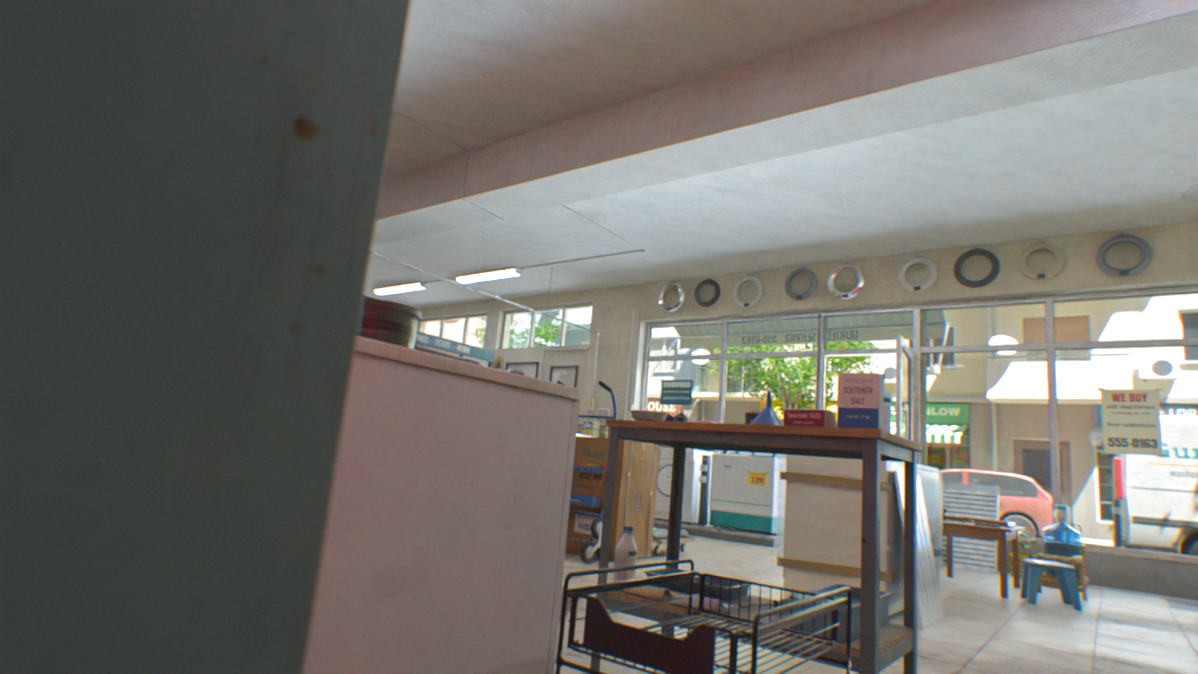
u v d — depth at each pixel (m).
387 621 0.821
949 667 2.606
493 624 0.961
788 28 3.941
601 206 6.885
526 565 1.020
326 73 0.279
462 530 0.922
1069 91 3.563
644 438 2.051
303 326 0.267
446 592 0.896
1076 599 4.427
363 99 0.293
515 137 5.558
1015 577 5.335
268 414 0.254
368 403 0.813
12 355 0.195
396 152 6.068
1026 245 6.744
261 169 0.256
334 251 0.279
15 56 0.198
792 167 5.660
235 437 0.244
